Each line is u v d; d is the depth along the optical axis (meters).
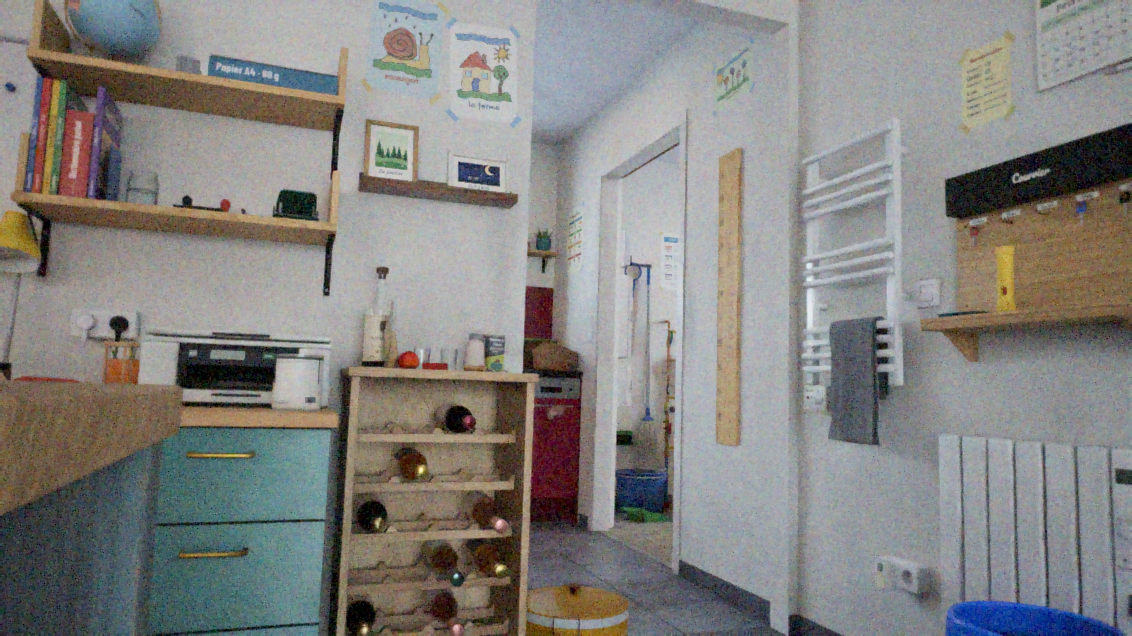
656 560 3.581
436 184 2.131
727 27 3.212
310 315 2.070
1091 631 1.472
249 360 1.675
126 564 0.317
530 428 1.937
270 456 1.473
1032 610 1.556
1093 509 1.533
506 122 2.315
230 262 2.010
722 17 2.696
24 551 0.205
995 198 1.832
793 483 2.571
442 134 2.241
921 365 2.102
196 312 1.972
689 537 3.241
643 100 3.978
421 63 2.235
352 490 1.773
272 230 1.902
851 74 2.452
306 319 2.065
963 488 1.832
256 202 2.045
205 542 1.422
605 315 4.392
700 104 3.392
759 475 2.790
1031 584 1.650
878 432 2.115
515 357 2.264
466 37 2.291
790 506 2.560
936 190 2.091
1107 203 1.628
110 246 1.915
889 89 2.286
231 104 1.943
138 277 1.931
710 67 3.328
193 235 1.984
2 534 0.188
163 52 1.995
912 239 2.162
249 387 1.668
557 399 4.500
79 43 1.928
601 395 4.342
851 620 2.296
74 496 0.250
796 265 2.649
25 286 1.844
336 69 2.149
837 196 2.359
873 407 2.126
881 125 2.309
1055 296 1.726
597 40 3.659
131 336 1.875
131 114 1.956
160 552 1.395
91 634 0.285
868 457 2.272
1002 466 1.735
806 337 2.584
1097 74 1.683
